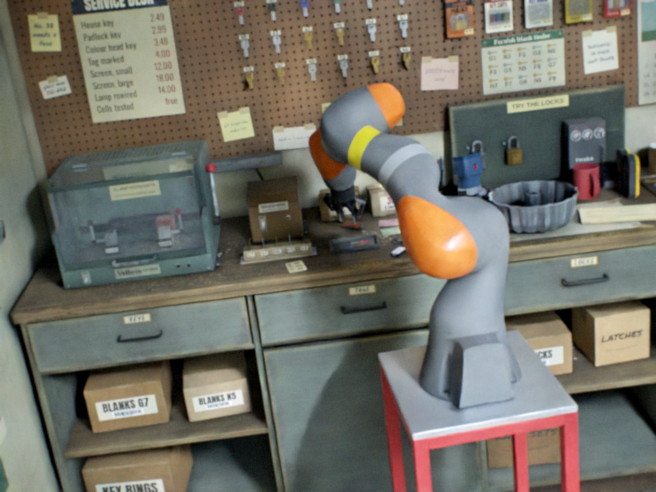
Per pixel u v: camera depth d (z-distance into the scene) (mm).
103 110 3033
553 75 3078
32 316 2635
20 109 3037
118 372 2993
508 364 2168
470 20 2970
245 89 3038
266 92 3046
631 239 2658
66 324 2658
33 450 2742
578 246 2656
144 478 2971
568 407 2064
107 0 2911
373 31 2974
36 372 2731
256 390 3092
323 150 2614
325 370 2759
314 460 2869
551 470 3016
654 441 3101
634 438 3130
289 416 2808
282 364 2744
